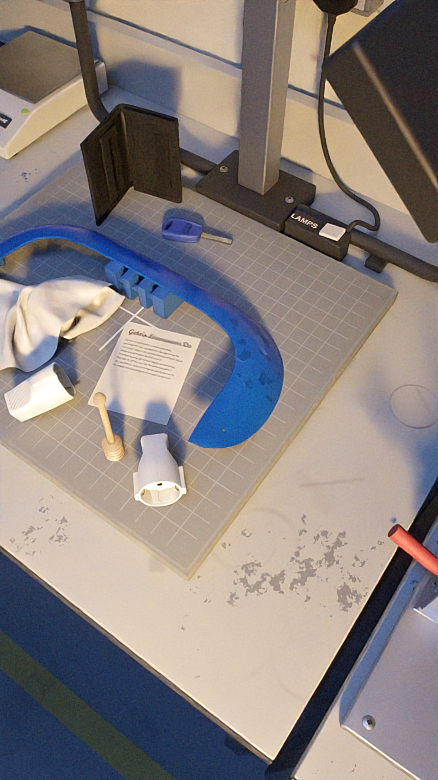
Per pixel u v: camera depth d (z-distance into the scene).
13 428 0.671
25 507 0.643
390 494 0.654
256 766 1.289
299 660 0.565
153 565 0.612
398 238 0.859
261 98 0.743
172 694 1.363
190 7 0.906
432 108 0.279
